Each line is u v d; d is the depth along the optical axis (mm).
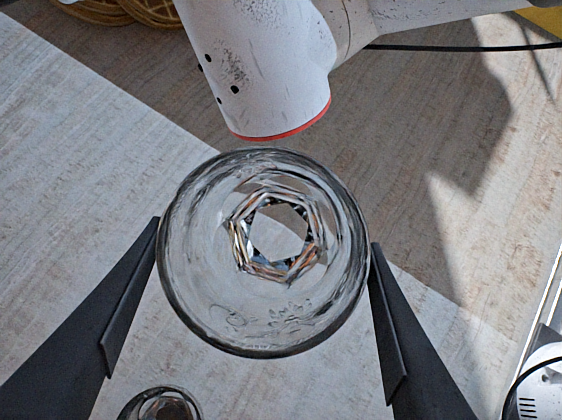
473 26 710
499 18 726
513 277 545
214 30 215
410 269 529
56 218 490
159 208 513
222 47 222
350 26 252
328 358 475
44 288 460
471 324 513
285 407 450
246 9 206
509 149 622
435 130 616
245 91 240
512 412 436
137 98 565
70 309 456
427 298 518
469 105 643
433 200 571
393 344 114
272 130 259
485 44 697
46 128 531
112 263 480
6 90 543
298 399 455
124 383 437
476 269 542
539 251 565
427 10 233
